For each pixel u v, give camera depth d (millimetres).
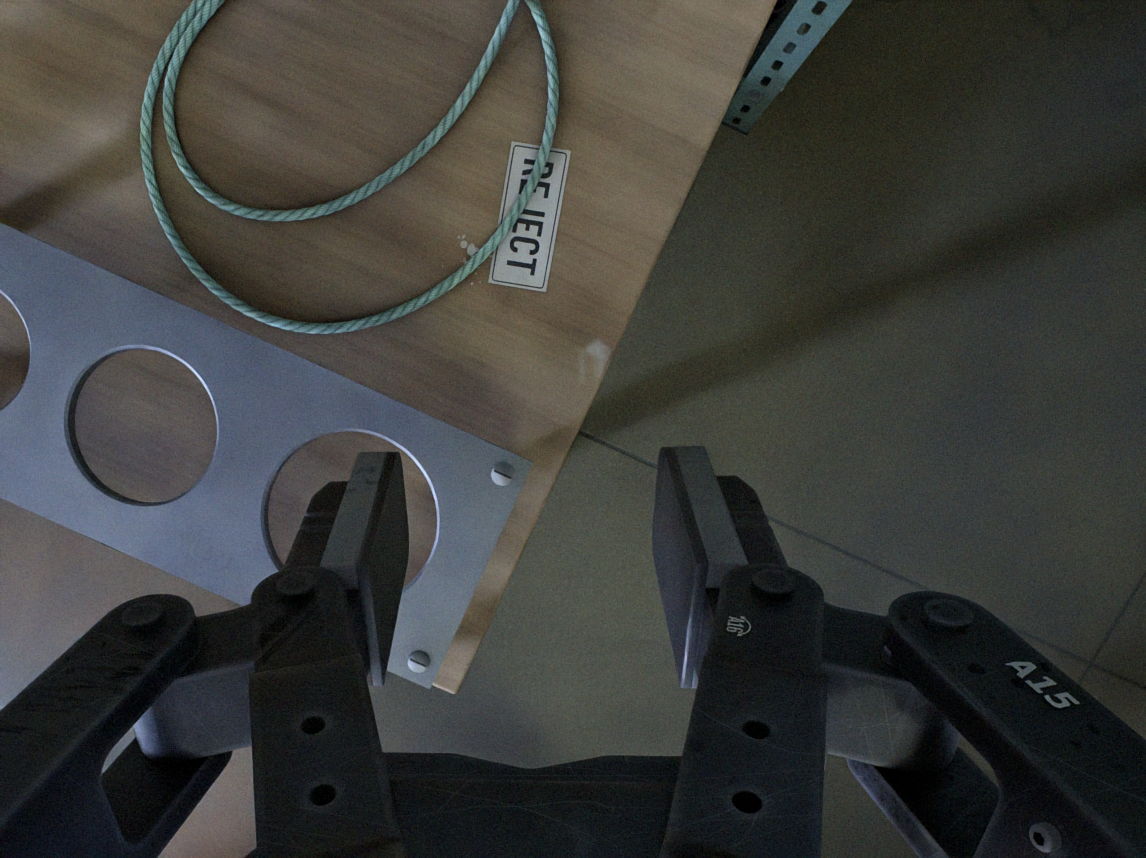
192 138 322
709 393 1095
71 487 311
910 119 1025
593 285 321
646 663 1161
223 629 114
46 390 305
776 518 1116
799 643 98
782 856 69
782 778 75
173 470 344
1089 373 1061
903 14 1007
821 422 1092
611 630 1156
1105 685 1125
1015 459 1084
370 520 127
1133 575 1099
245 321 332
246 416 302
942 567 1113
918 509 1102
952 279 1053
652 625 1151
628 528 1131
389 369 332
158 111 321
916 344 1068
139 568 1184
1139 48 997
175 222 327
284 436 303
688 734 80
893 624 99
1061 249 1039
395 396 333
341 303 329
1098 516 1089
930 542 1109
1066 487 1086
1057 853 81
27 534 1186
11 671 1223
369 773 79
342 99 316
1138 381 1059
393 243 324
